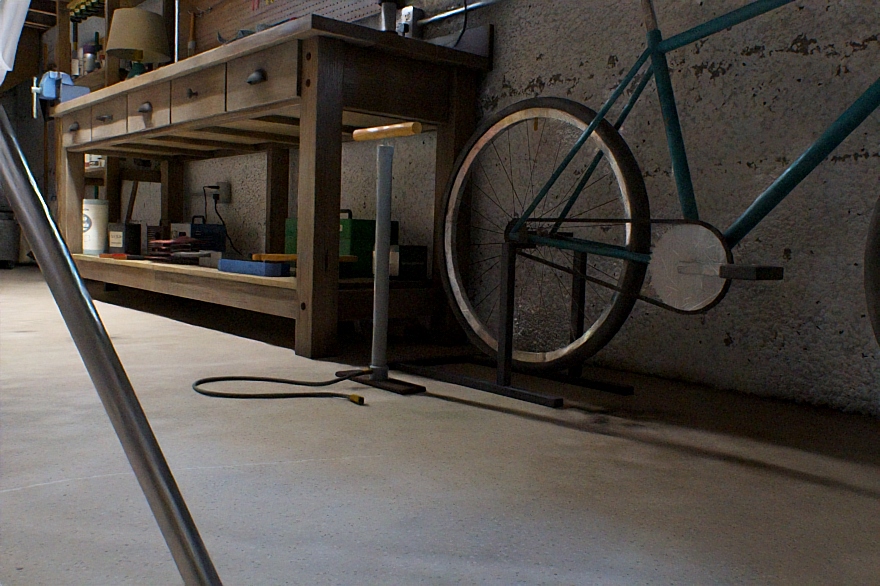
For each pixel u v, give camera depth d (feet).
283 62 7.106
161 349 7.202
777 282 5.788
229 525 2.963
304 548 2.770
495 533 2.971
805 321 5.638
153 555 2.671
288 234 9.223
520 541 2.901
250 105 7.596
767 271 4.078
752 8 4.570
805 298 5.636
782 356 5.759
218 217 12.831
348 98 7.107
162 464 2.037
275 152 10.704
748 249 5.953
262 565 2.618
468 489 3.480
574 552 2.817
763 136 5.863
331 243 6.993
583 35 7.133
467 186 8.021
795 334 5.689
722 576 2.660
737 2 6.019
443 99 7.844
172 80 9.005
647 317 6.643
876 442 4.616
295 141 10.066
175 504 2.025
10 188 2.013
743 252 5.979
